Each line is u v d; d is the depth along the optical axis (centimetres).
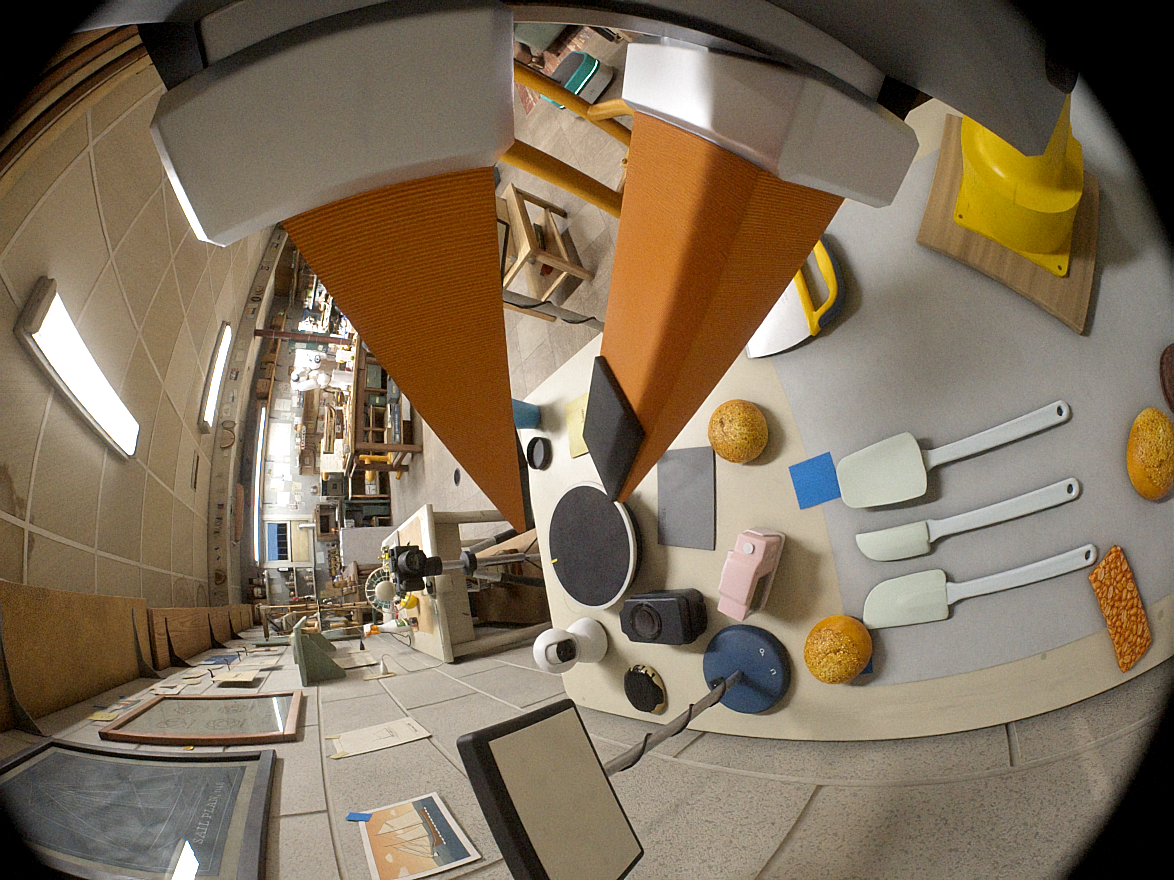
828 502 32.0
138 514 130.2
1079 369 9.6
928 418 23.6
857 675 27.0
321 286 563.7
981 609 17.8
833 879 10.9
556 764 18.5
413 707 73.5
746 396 40.1
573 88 156.3
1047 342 12.3
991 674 15.4
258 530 442.1
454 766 44.7
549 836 14.2
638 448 7.4
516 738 18.1
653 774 35.6
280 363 529.6
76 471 69.3
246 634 231.2
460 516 141.7
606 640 56.4
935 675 20.3
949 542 21.5
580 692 62.0
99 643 45.3
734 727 37.6
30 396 36.3
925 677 21.1
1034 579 13.4
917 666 22.1
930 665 21.0
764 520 38.0
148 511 144.2
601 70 147.3
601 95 166.2
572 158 189.7
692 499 45.7
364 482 571.8
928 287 22.0
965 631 18.8
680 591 43.6
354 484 560.2
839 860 12.4
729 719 38.4
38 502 43.1
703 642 43.2
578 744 20.9
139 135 45.9
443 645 118.2
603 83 155.2
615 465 8.6
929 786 13.9
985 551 18.4
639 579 52.6
